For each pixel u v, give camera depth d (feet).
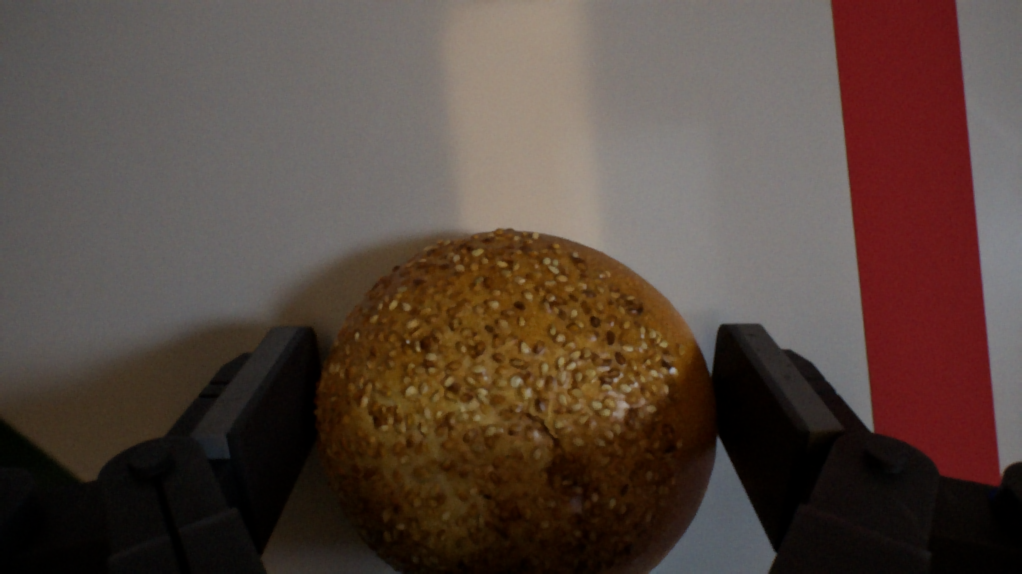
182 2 0.449
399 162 0.450
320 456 0.396
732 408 0.384
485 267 0.364
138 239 0.456
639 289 0.381
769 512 0.328
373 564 0.462
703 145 0.444
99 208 0.456
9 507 0.248
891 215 0.442
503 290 0.353
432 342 0.345
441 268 0.371
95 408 0.462
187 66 0.450
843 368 0.448
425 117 0.448
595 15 0.442
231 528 0.214
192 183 0.454
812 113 0.441
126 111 0.453
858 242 0.443
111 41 0.451
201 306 0.457
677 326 0.382
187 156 0.453
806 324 0.447
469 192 0.449
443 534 0.341
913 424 0.448
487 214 0.450
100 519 0.264
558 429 0.335
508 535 0.339
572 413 0.336
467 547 0.344
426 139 0.448
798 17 0.439
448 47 0.445
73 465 0.465
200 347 0.459
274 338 0.382
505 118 0.447
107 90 0.453
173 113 0.452
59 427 0.464
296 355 0.376
